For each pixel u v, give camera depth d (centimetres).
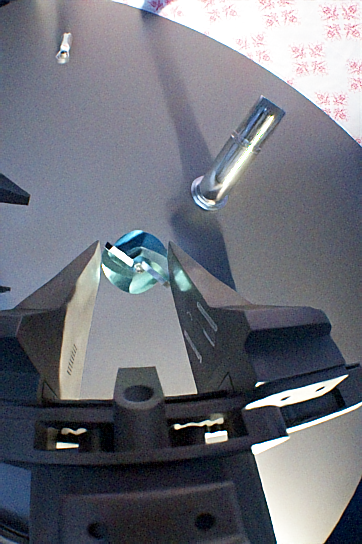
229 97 33.9
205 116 31.5
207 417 5.3
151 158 27.9
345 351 32.0
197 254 27.5
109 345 23.3
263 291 29.2
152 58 31.3
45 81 25.4
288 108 38.1
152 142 28.3
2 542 12.9
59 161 24.6
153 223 26.6
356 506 113.8
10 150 23.0
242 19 30.9
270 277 29.8
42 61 25.7
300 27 27.8
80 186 24.9
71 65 27.0
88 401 6.0
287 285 30.4
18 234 22.2
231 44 37.2
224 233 28.9
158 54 31.8
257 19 29.8
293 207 33.0
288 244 31.5
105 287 24.1
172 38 33.8
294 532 25.0
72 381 8.3
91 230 24.6
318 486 27.4
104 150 26.3
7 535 13.7
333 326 31.9
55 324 6.7
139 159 27.4
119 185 26.2
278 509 25.1
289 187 33.5
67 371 7.7
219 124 32.0
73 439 6.2
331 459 28.7
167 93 30.5
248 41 35.1
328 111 41.7
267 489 25.2
